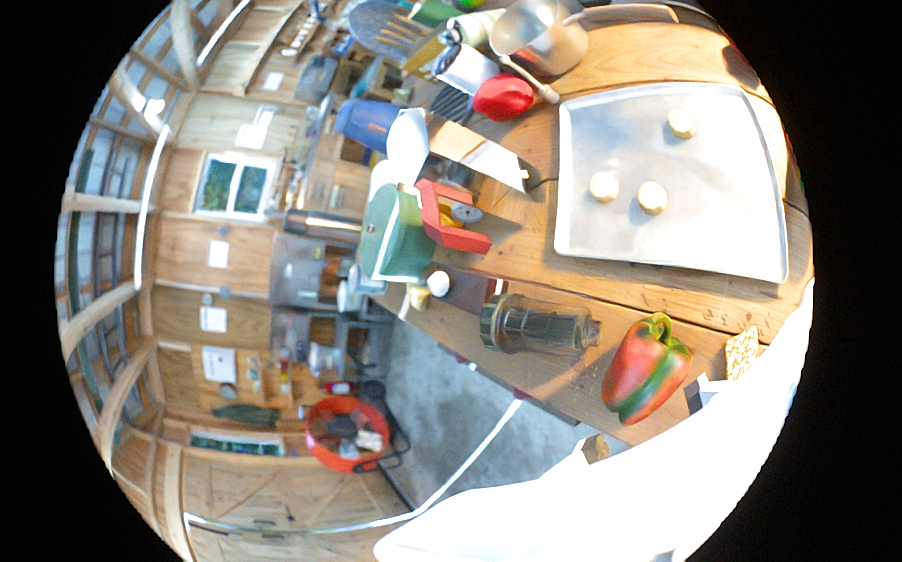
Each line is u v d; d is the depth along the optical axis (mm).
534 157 354
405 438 1890
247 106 1844
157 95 960
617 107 235
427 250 525
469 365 854
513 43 339
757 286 102
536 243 344
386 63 1844
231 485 1277
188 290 1848
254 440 1993
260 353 2215
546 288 327
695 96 137
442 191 279
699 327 162
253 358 2109
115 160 739
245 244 2138
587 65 265
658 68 171
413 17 501
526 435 1103
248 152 1919
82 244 499
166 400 1622
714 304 149
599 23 225
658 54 162
